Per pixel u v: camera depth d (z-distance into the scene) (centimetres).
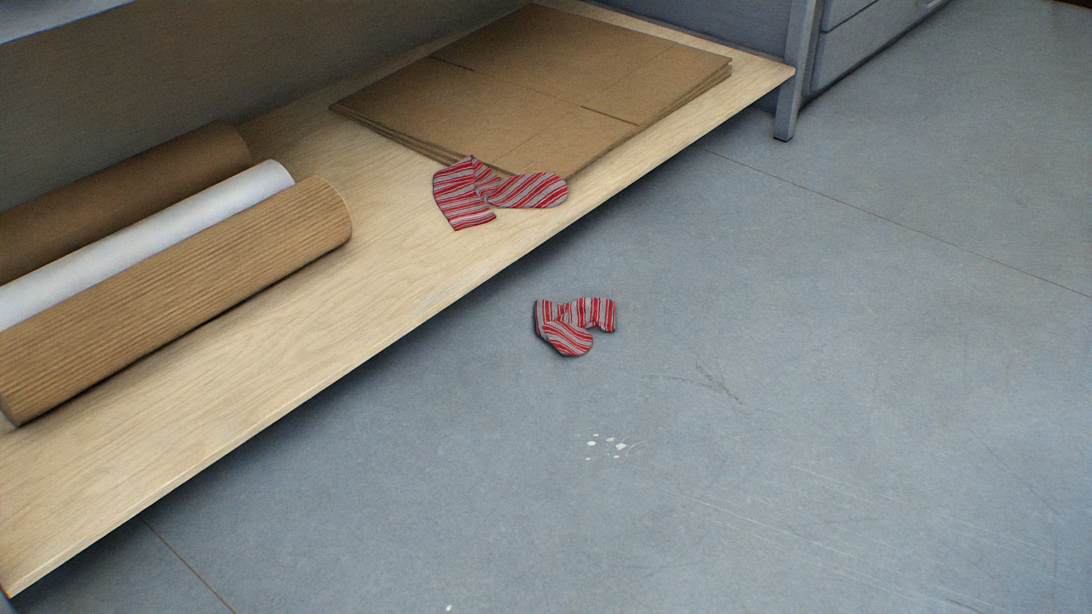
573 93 206.1
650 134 196.0
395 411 163.2
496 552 140.0
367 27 224.0
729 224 205.0
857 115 241.7
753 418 160.0
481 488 149.5
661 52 221.4
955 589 133.4
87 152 184.6
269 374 141.9
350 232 163.2
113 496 124.3
